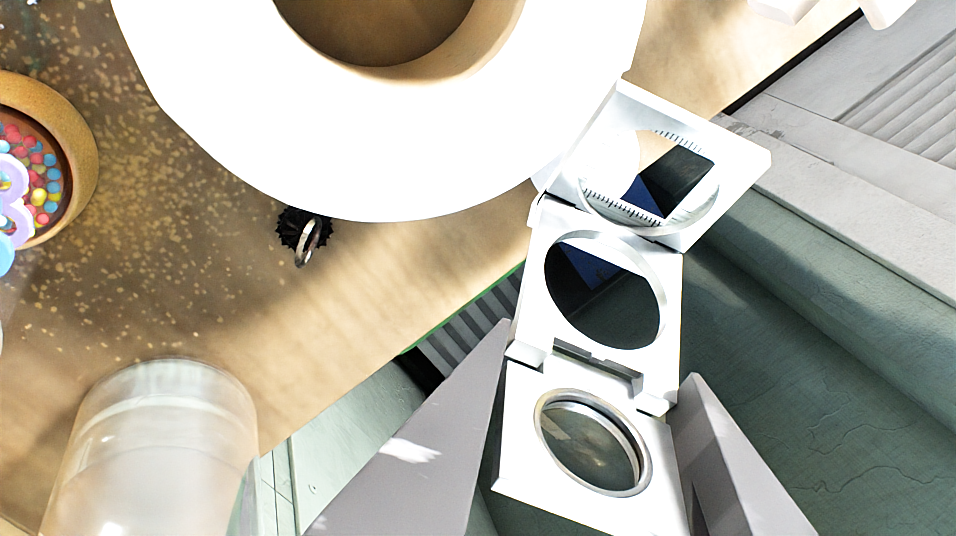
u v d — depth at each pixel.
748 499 0.114
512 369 0.129
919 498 0.808
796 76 1.343
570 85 0.244
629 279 1.316
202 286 0.295
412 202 0.247
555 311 0.138
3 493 0.308
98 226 0.274
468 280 0.328
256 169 0.228
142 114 0.263
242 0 0.208
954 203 0.964
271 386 0.322
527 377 0.129
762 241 1.100
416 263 0.317
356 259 0.309
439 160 0.243
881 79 1.211
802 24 0.321
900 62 1.214
